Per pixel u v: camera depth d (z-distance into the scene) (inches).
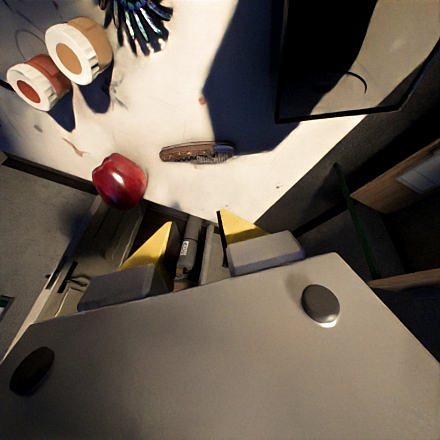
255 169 9.45
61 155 10.54
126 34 5.43
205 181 10.79
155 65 6.06
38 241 58.28
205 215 14.15
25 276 52.86
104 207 40.49
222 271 79.79
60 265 30.41
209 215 14.06
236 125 7.54
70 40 4.48
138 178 9.27
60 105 7.76
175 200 12.96
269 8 4.60
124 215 54.43
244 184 10.54
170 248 2.78
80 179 71.89
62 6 5.03
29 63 5.60
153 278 2.02
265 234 2.32
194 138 8.36
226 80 6.17
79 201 69.65
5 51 6.18
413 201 39.87
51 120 8.50
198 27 5.10
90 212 36.59
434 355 31.83
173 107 7.24
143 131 8.39
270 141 7.94
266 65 5.65
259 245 2.00
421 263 37.15
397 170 33.65
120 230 53.71
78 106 7.70
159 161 9.91
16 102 7.89
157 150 9.26
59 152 10.34
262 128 7.48
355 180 52.71
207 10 4.78
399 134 39.54
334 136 7.30
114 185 8.44
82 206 69.24
